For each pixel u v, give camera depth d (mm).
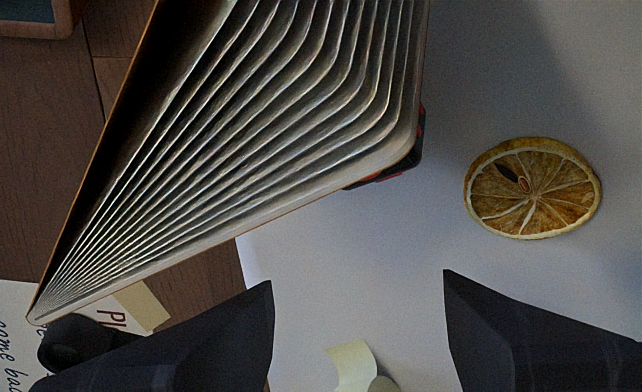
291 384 485
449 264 425
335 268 434
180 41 253
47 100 397
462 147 387
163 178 220
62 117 401
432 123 382
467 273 427
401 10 239
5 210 436
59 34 348
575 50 355
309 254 431
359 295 443
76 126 403
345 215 415
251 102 210
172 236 228
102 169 269
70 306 245
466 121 379
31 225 440
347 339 461
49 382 191
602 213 399
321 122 210
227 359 222
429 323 448
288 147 213
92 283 240
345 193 408
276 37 197
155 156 218
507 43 357
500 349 197
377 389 456
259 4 211
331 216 416
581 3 344
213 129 210
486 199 398
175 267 446
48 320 249
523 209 399
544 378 184
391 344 460
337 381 480
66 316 467
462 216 408
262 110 211
